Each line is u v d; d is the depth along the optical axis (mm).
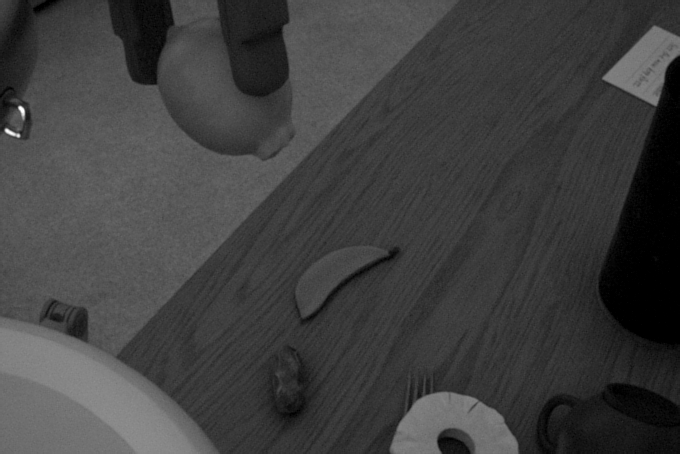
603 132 797
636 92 838
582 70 863
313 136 1926
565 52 883
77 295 1609
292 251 688
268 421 584
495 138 785
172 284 1633
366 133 785
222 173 1840
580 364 619
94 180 1820
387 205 724
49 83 2050
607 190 743
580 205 730
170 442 188
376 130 789
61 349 195
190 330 634
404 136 784
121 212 1758
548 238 703
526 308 653
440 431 560
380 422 585
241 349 623
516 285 669
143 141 1906
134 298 1608
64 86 2041
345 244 694
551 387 605
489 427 569
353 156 764
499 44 888
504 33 902
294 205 722
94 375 193
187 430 193
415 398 591
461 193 736
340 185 739
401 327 640
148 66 428
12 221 1735
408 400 591
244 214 1760
